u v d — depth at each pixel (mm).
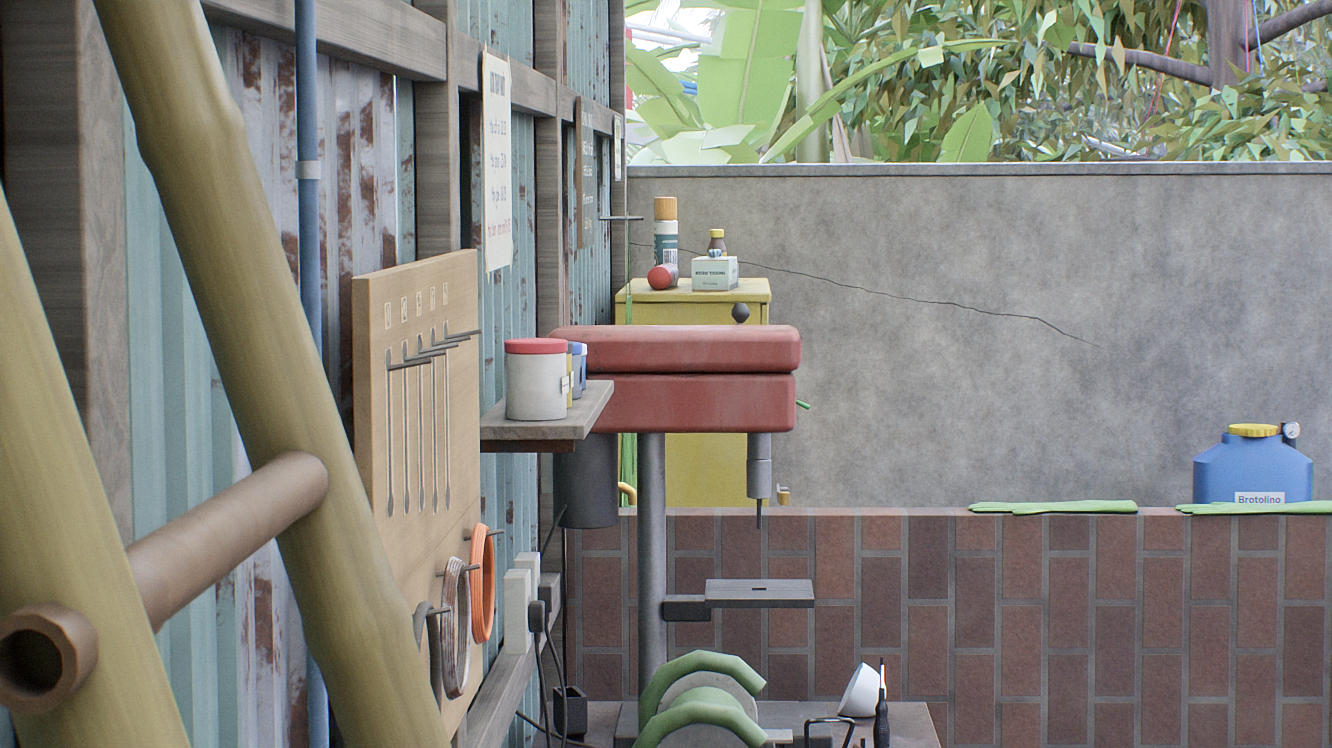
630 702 3851
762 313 5761
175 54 1004
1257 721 4274
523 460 4091
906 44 11528
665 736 2914
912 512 4292
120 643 662
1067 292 6674
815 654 4291
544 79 3986
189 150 1005
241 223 1013
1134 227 6651
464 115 3214
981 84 12143
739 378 3620
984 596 4271
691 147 8701
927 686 4289
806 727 3524
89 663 648
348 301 2268
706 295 5752
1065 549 4258
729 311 5761
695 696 3121
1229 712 4275
